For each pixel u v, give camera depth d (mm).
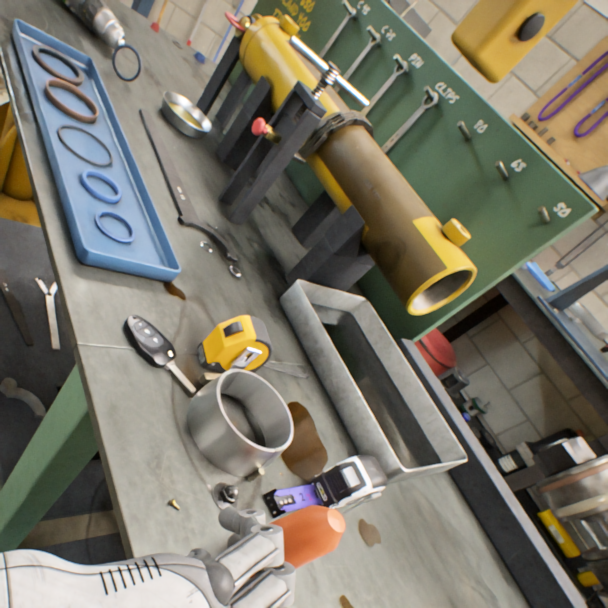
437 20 2977
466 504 676
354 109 939
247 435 483
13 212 1675
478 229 755
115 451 378
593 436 2355
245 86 940
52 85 655
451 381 2733
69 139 603
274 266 756
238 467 428
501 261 728
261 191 719
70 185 546
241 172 737
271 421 480
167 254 567
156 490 379
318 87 625
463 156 773
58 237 486
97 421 385
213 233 681
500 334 2686
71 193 538
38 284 1301
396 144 867
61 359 1202
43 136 563
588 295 2369
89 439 541
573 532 2417
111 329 455
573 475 467
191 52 1198
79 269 477
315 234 862
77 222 482
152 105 841
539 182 689
